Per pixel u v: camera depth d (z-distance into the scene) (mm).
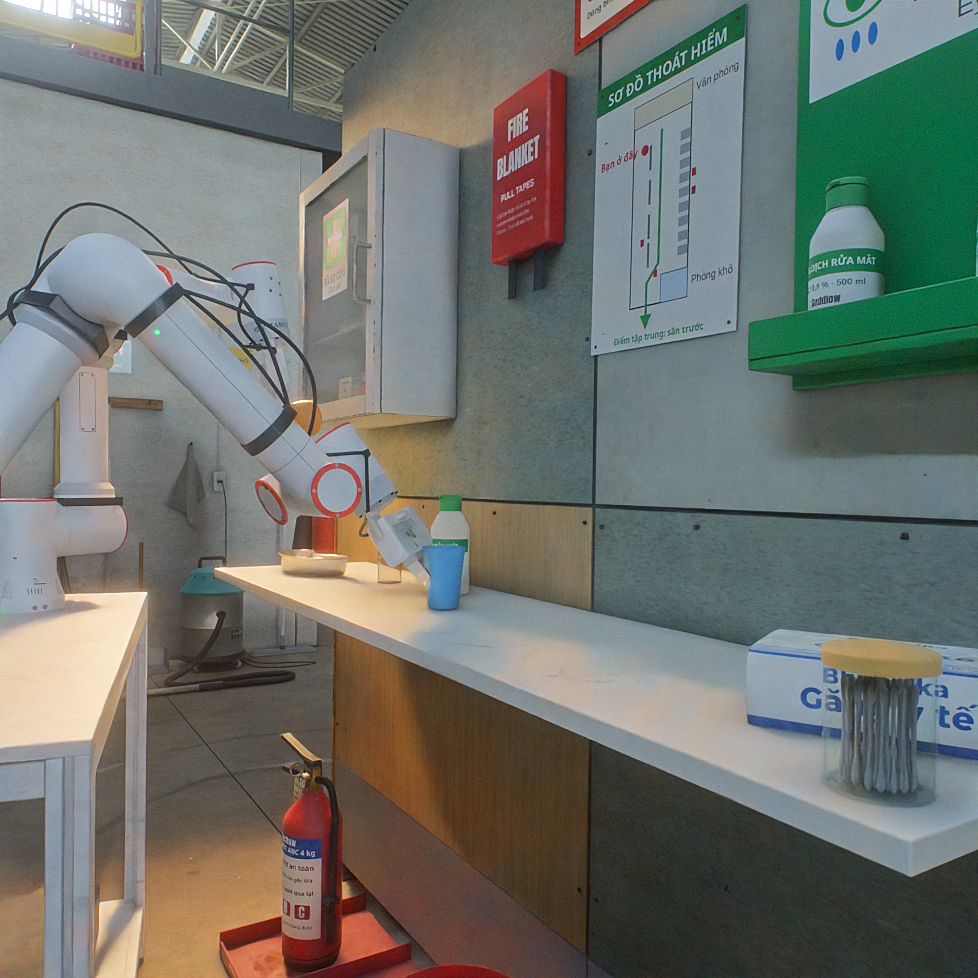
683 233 1151
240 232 5132
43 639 1288
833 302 850
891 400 889
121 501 1763
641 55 1232
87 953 800
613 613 1279
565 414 1387
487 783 1594
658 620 1193
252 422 1103
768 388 1029
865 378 902
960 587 825
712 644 1058
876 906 900
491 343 1591
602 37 1316
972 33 807
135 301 1011
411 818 1875
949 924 832
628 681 851
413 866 1864
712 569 1106
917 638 863
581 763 1345
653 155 1203
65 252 1025
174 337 1038
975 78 804
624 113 1259
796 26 996
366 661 2100
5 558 1545
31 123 4527
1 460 1050
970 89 808
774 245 1022
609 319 1286
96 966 1571
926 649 551
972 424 816
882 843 488
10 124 4475
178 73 4922
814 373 945
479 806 1619
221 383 1075
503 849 1544
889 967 887
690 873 1137
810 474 976
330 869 1783
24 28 4490
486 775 1597
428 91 1825
